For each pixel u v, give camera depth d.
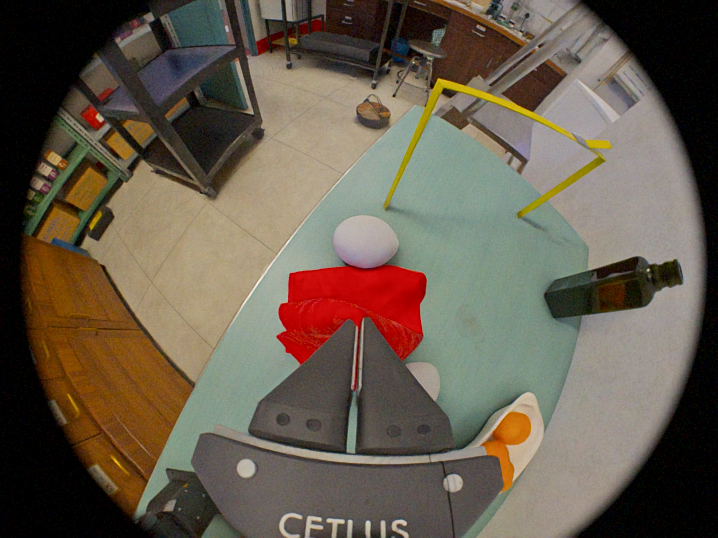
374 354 0.095
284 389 0.070
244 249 1.040
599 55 0.463
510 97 1.236
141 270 0.909
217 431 0.053
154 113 0.445
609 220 0.337
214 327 0.921
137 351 0.624
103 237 0.893
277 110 1.317
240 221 1.073
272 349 0.248
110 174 0.892
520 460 0.212
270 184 1.150
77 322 0.403
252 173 1.155
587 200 0.441
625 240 0.274
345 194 0.313
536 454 0.238
